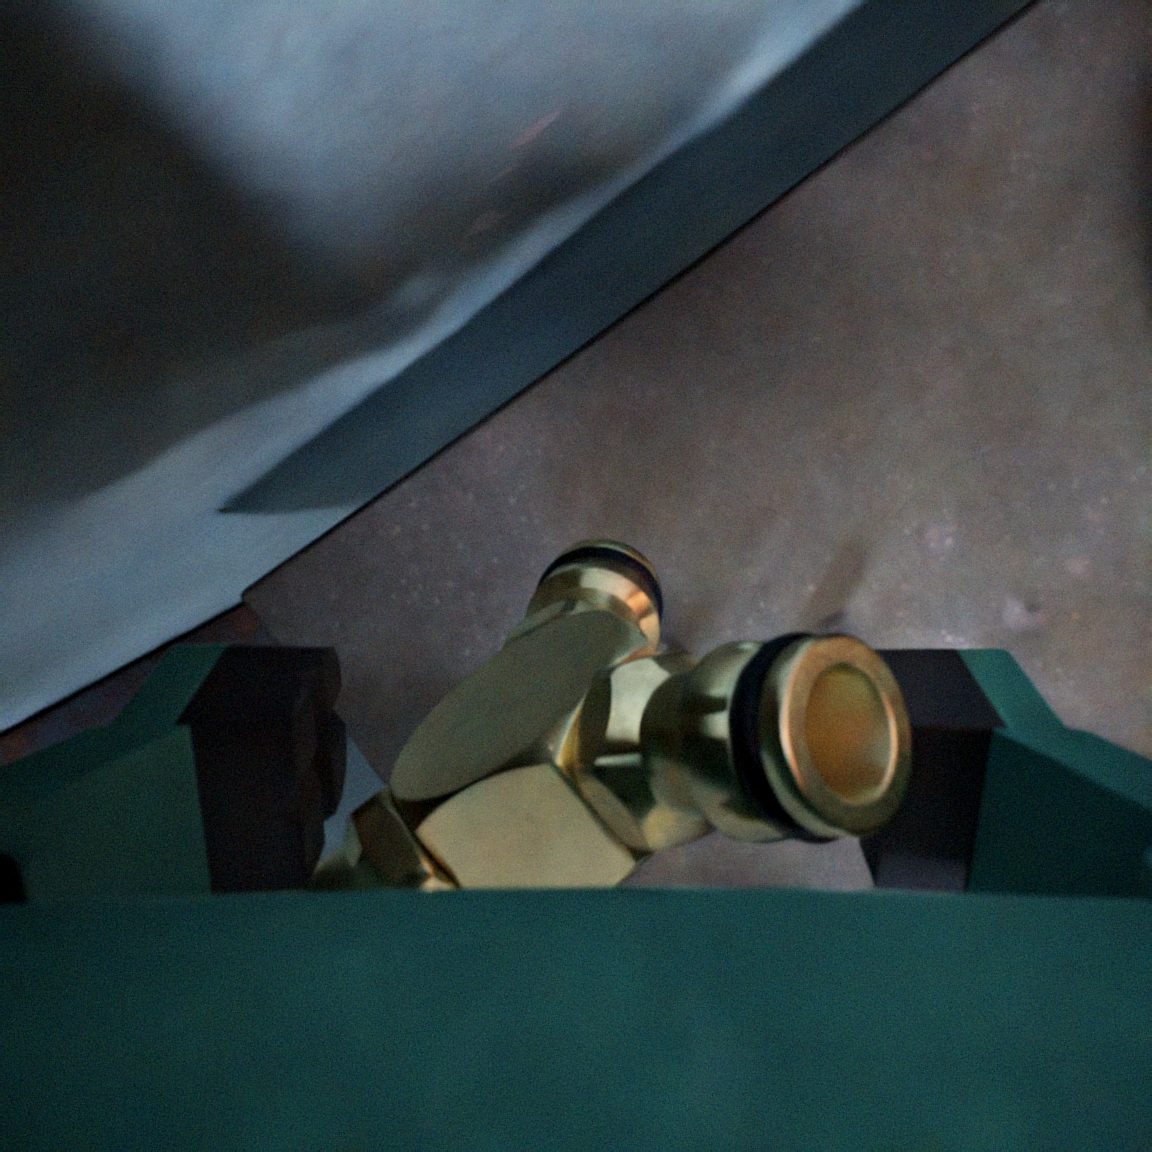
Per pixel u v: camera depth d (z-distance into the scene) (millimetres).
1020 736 96
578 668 110
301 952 59
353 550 232
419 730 123
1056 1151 50
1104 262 186
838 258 195
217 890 103
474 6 100
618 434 212
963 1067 54
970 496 201
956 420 198
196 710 98
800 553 211
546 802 103
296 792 103
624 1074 53
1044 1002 58
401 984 57
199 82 82
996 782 98
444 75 109
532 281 247
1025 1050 55
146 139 85
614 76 146
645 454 212
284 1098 52
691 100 188
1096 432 194
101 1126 51
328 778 111
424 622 233
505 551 225
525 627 130
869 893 66
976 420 197
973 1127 51
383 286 167
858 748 95
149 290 112
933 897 65
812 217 194
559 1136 50
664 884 238
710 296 201
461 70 111
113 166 86
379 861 107
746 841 93
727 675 91
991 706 101
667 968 58
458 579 229
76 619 294
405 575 231
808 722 99
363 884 108
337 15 86
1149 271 186
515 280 232
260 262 124
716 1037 55
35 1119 51
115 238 97
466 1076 53
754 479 209
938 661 109
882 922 63
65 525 185
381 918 62
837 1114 51
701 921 62
